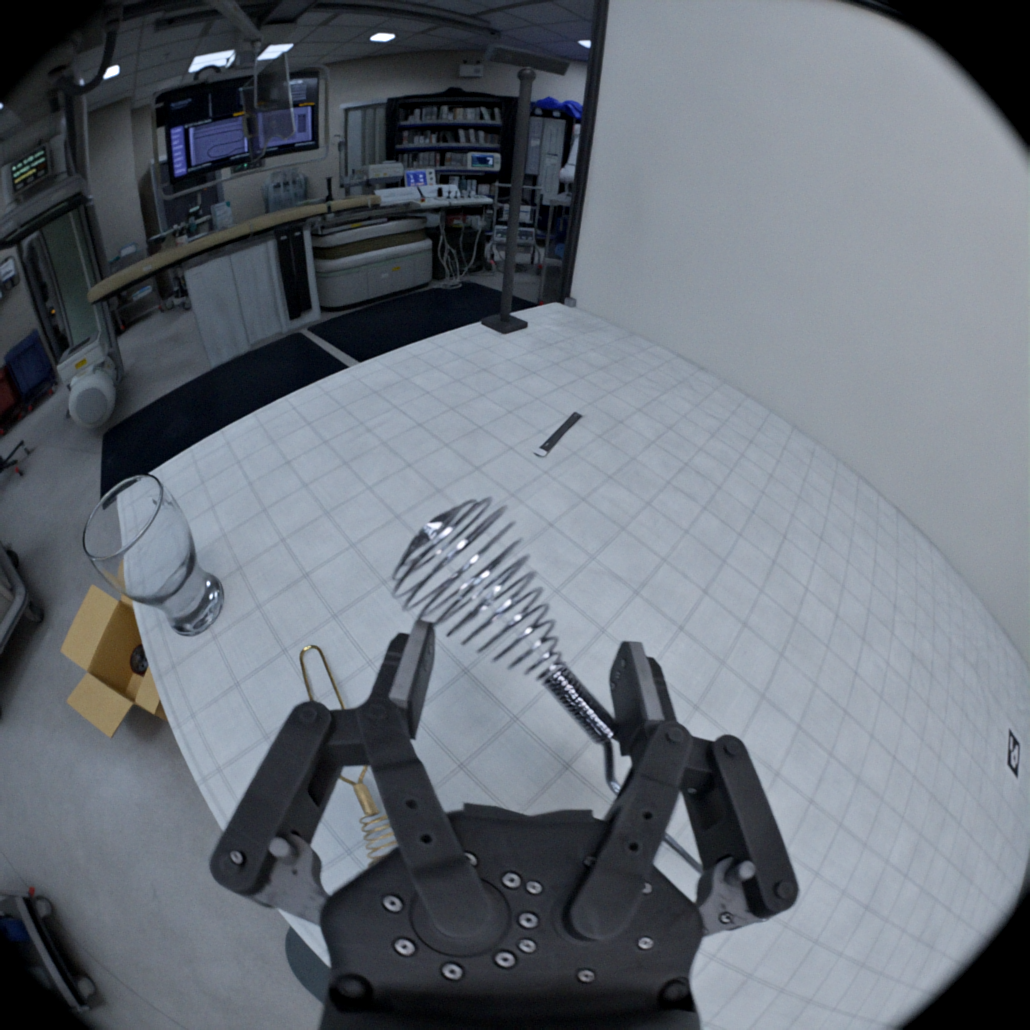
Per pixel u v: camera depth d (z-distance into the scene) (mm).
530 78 318
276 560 326
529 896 57
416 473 406
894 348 348
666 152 432
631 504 398
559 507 388
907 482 417
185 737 212
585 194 589
